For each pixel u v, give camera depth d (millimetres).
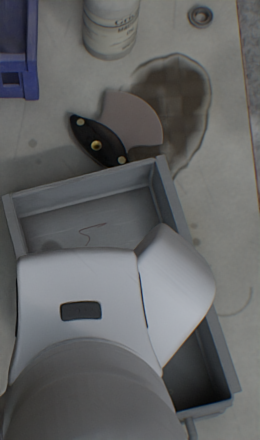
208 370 1155
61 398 430
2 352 1186
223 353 1088
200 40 1300
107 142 1241
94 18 1214
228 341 1168
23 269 517
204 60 1290
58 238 1224
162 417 423
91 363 480
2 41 1318
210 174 1238
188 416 1074
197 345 1166
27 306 514
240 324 1173
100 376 449
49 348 509
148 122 1255
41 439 404
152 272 564
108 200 1235
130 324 510
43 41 1319
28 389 485
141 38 1308
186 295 566
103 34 1237
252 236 1207
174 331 569
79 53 1309
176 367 1160
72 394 430
